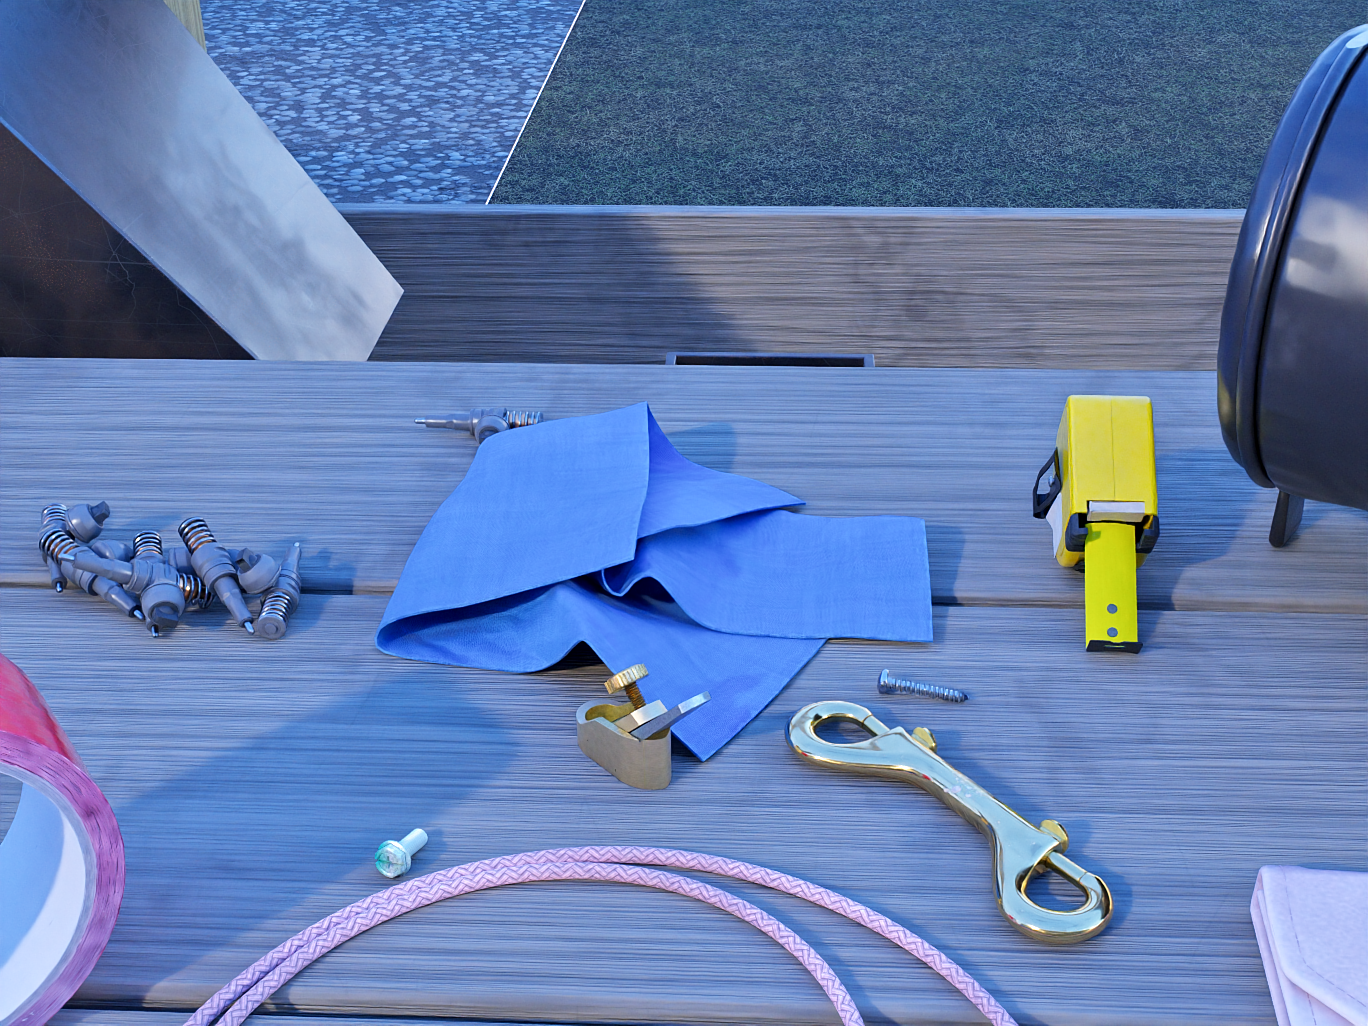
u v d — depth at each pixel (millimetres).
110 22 914
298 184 1008
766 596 559
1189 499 617
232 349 796
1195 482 628
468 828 462
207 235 886
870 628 538
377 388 708
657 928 428
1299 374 488
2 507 623
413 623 549
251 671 529
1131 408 551
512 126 2965
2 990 393
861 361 829
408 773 484
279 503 623
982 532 598
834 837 457
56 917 396
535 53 3399
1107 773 480
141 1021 402
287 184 996
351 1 3819
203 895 440
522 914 433
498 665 527
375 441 666
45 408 695
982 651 534
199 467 648
